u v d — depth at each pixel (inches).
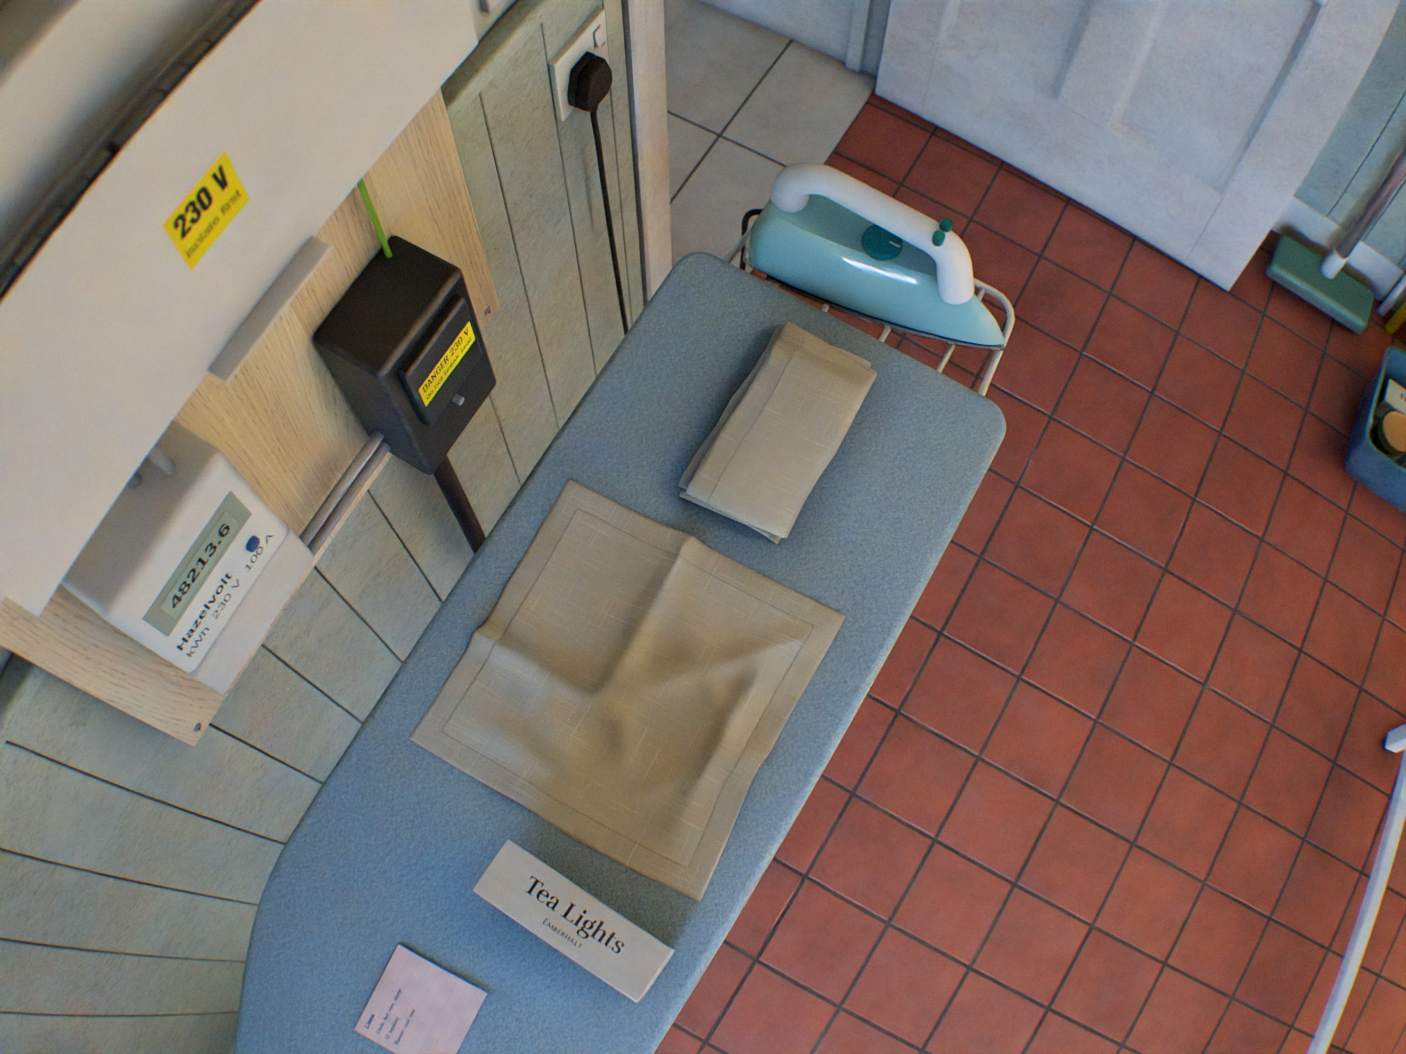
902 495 45.48
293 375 36.12
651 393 47.14
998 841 74.12
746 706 42.47
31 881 36.64
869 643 43.51
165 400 24.70
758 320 48.19
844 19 91.37
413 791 41.90
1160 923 71.71
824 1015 70.58
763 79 95.47
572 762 41.96
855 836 74.53
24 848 35.45
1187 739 75.97
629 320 67.60
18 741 32.88
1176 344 86.36
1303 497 81.85
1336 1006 63.75
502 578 44.63
